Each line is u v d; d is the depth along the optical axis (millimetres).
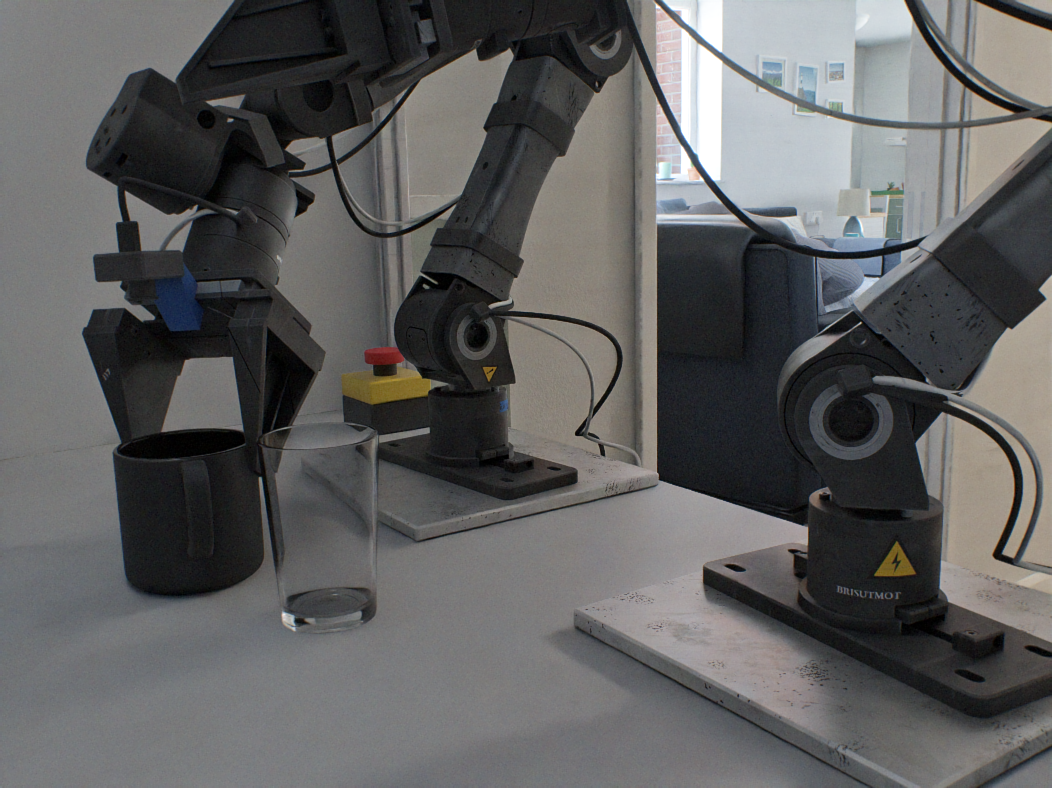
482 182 824
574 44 817
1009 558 594
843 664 493
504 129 831
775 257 2776
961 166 1950
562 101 831
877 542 498
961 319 474
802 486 2943
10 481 897
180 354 709
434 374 847
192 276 637
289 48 466
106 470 925
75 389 1001
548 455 893
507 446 849
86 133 974
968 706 443
